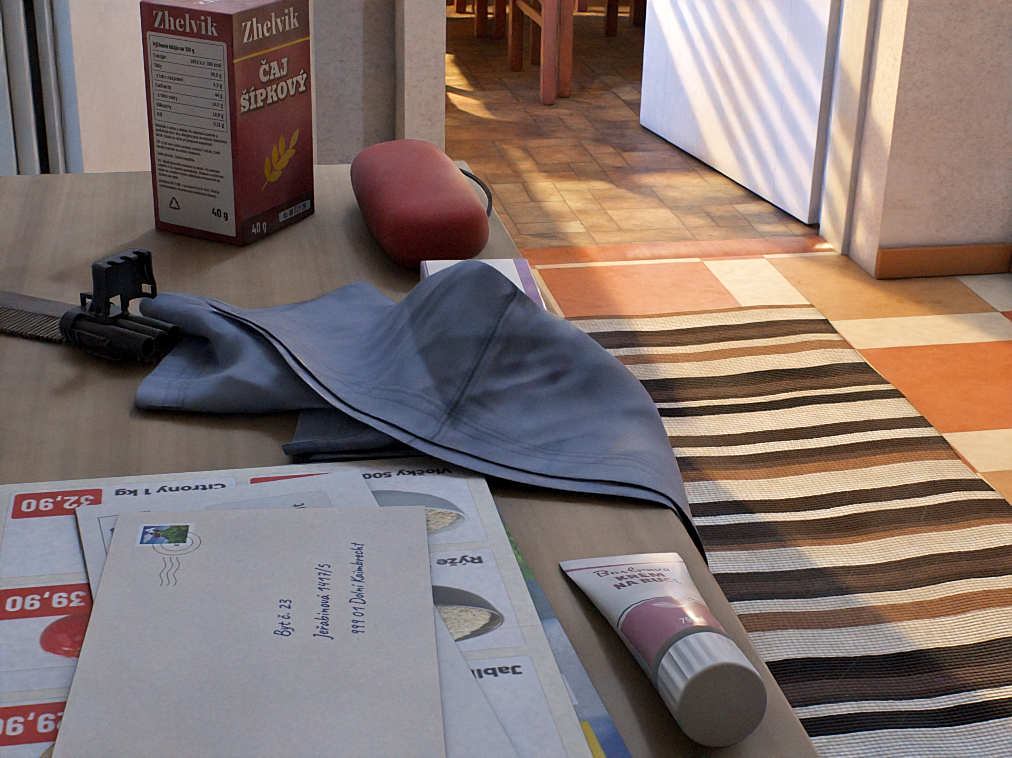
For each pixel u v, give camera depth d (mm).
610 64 4634
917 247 3025
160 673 498
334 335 765
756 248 3169
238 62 850
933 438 2386
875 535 2120
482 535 590
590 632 542
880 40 2953
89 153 1994
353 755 463
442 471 636
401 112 2782
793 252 3161
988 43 2893
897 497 2219
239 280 842
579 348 701
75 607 539
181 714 479
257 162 885
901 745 1703
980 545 2100
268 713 481
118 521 585
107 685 492
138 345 725
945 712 1761
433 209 843
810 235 3262
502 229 929
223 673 499
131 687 491
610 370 705
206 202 888
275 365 690
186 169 886
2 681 499
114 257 729
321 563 561
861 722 1740
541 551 591
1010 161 2999
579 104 4200
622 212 3372
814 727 1730
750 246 3179
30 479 634
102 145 2025
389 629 524
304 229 921
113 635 517
